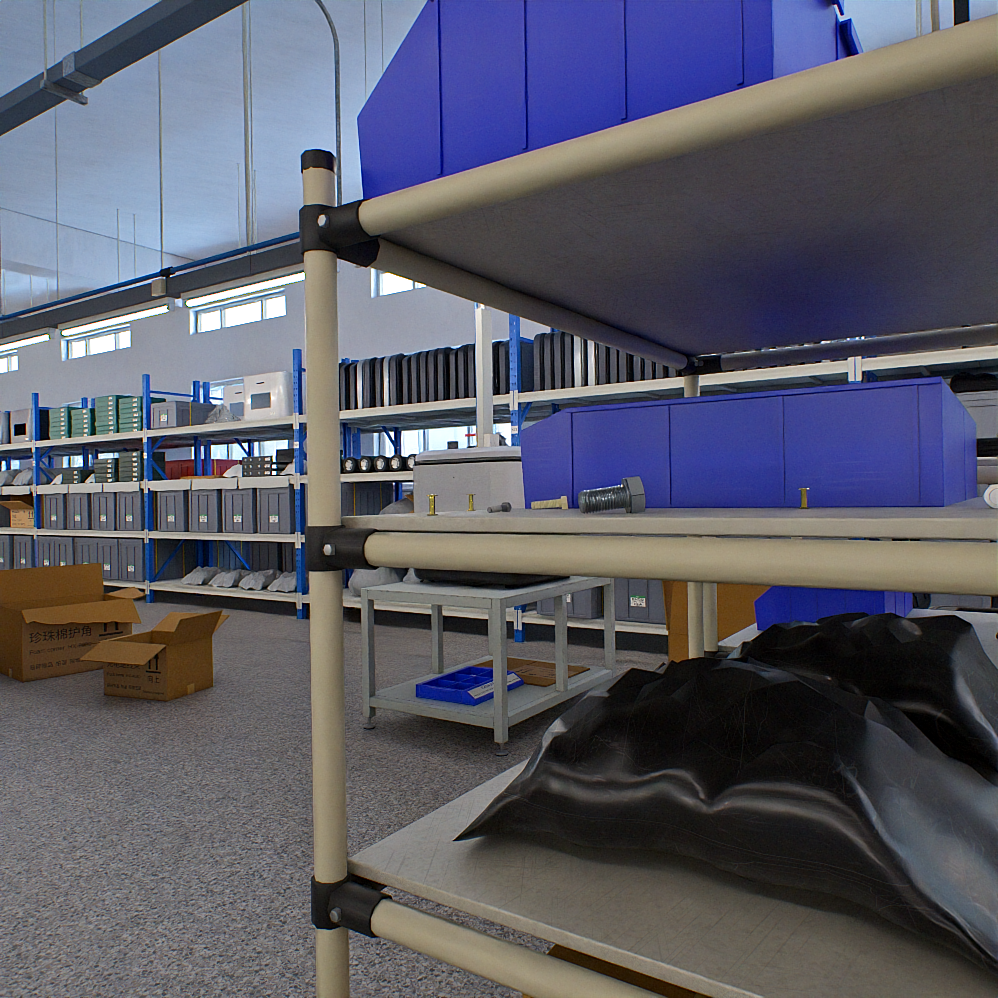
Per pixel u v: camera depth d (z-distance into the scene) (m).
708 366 1.405
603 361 4.957
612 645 3.792
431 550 0.595
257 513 6.686
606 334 1.114
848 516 0.484
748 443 0.752
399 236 0.732
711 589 1.488
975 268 0.874
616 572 0.515
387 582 6.118
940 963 0.525
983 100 0.492
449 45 0.625
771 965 0.526
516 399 5.237
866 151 0.564
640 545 0.505
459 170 0.621
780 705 0.652
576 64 0.563
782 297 0.991
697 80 0.514
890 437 0.685
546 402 5.670
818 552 0.445
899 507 0.670
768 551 0.460
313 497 0.664
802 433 0.725
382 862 0.683
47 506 8.597
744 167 0.589
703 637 1.429
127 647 3.925
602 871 0.660
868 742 0.648
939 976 0.511
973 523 0.428
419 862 0.681
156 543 7.706
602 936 0.563
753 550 0.465
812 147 0.556
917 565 0.415
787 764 0.582
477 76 0.611
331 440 0.666
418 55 0.643
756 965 0.526
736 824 0.581
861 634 0.966
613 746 0.662
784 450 0.734
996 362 4.109
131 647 3.918
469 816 0.777
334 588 0.666
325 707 0.662
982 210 0.690
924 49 0.411
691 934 0.564
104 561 7.937
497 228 0.714
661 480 0.801
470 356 5.506
